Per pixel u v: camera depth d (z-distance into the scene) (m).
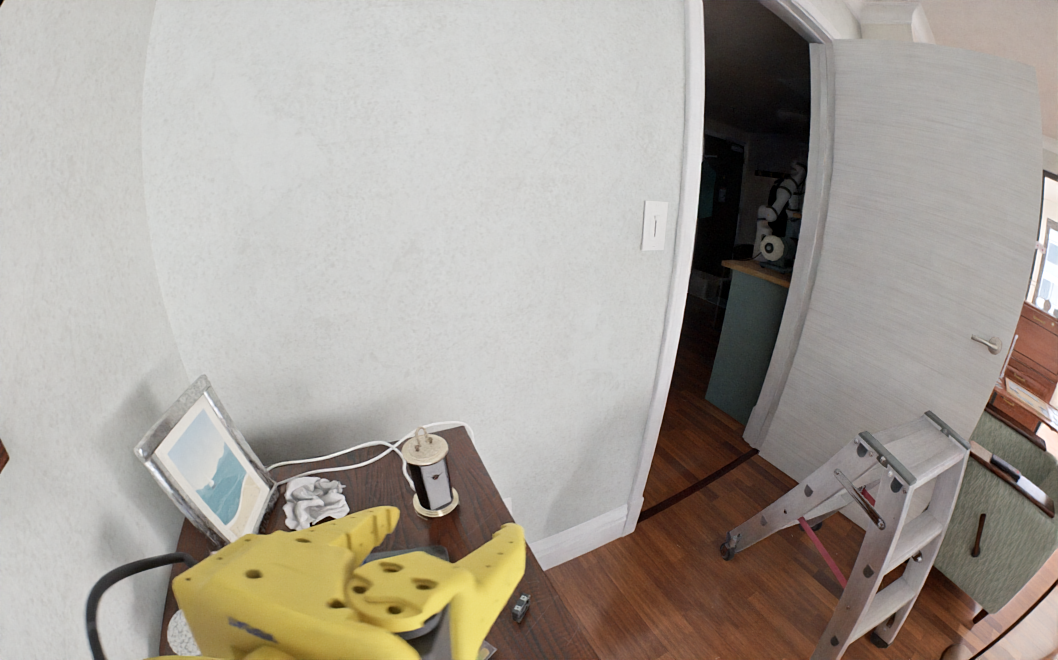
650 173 0.740
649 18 0.580
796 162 1.699
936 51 0.474
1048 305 0.805
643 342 0.930
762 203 4.346
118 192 0.261
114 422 0.246
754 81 2.115
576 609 1.014
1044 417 0.553
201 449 0.292
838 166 1.044
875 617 0.554
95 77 0.136
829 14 0.791
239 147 0.395
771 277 1.615
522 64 0.536
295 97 0.406
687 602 1.002
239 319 0.494
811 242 1.276
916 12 0.581
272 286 0.505
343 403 0.639
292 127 0.424
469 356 0.724
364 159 0.499
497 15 0.477
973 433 0.920
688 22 0.605
